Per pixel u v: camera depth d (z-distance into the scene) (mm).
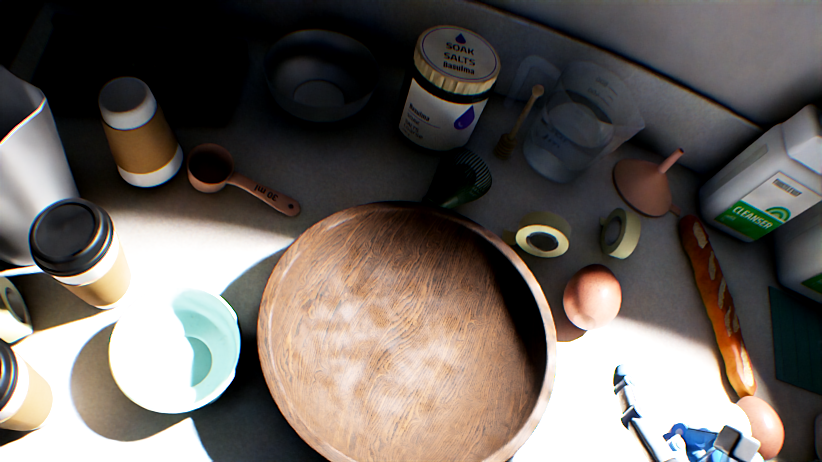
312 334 433
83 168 429
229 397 438
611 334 543
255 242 462
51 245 317
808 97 471
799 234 587
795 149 451
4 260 392
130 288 421
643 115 550
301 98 493
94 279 353
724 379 578
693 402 559
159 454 416
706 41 439
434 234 449
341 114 467
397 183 507
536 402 432
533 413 428
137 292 429
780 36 413
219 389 389
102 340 416
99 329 416
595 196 570
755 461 351
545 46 479
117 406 412
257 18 473
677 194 608
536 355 449
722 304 563
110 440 407
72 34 428
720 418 480
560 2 432
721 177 561
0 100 323
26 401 333
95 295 376
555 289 534
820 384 624
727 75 473
